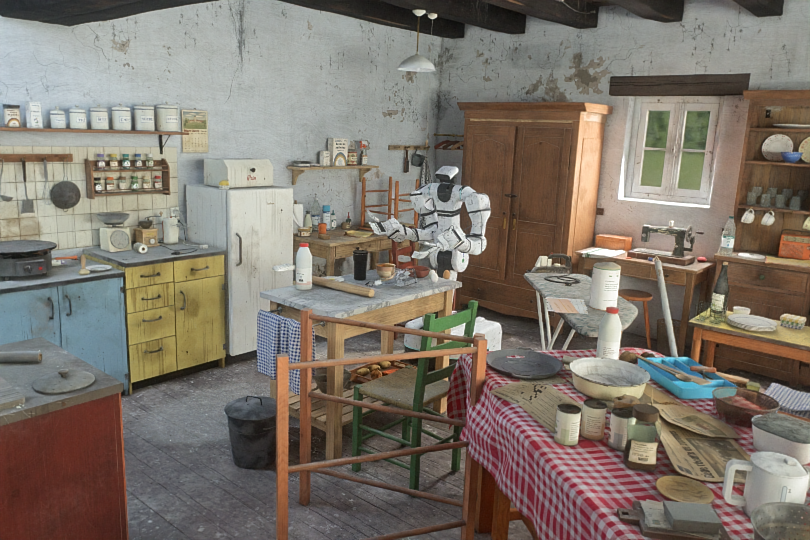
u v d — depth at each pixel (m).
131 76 4.316
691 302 5.393
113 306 3.890
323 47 5.509
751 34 4.854
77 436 1.960
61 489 1.949
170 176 4.638
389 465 3.349
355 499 3.030
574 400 2.327
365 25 5.836
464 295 6.274
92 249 4.253
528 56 6.060
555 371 2.530
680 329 5.010
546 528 1.889
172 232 4.501
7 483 1.828
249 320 4.621
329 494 3.064
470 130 5.953
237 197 4.374
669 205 5.406
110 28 4.164
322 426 3.347
